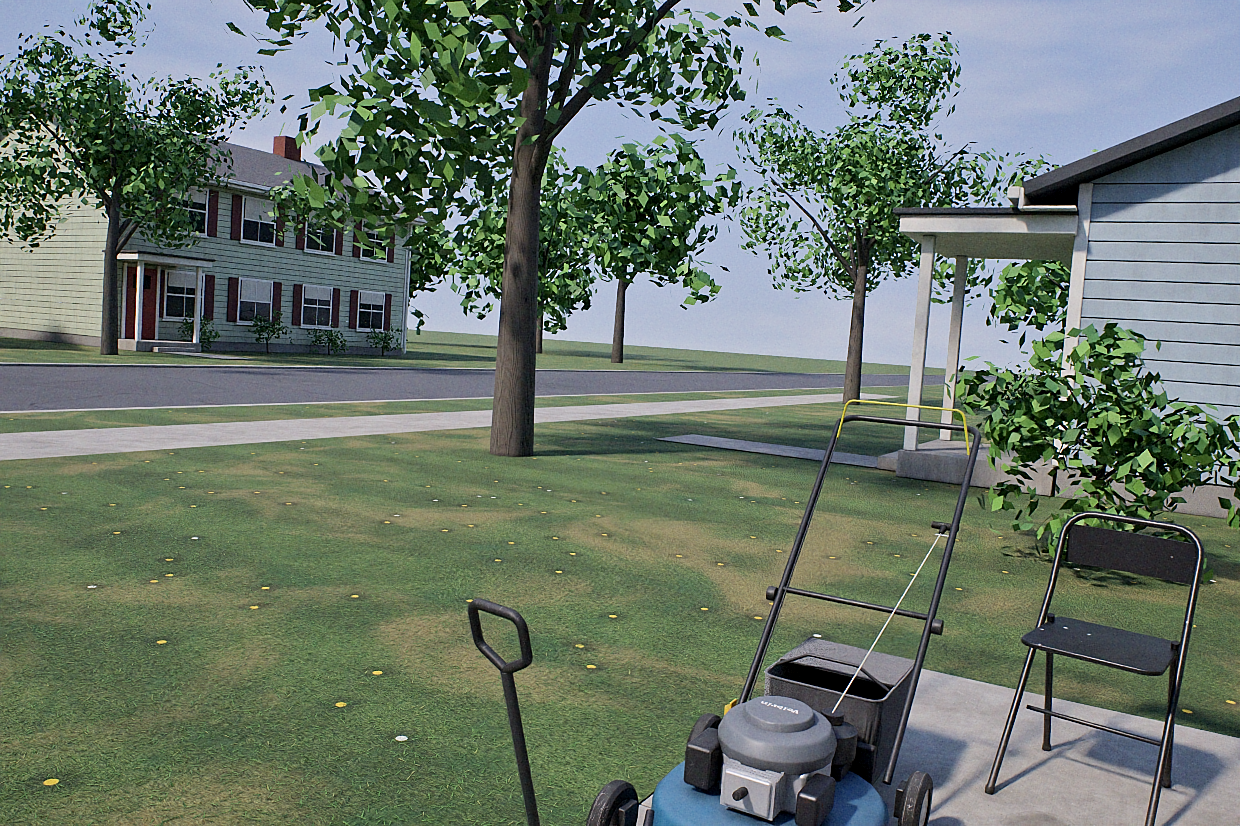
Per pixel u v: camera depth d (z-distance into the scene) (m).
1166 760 2.447
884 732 2.484
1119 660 2.462
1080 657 2.495
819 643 2.856
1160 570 2.739
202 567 4.411
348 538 5.236
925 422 3.080
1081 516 2.874
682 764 2.349
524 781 1.400
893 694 2.521
